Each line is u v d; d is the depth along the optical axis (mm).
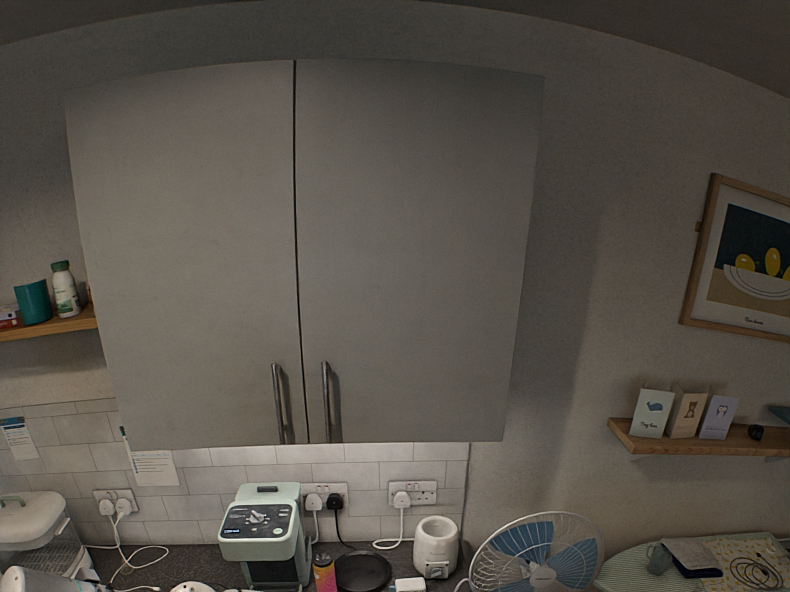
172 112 548
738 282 1154
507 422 1359
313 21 698
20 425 1101
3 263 849
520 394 1311
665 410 1246
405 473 1405
